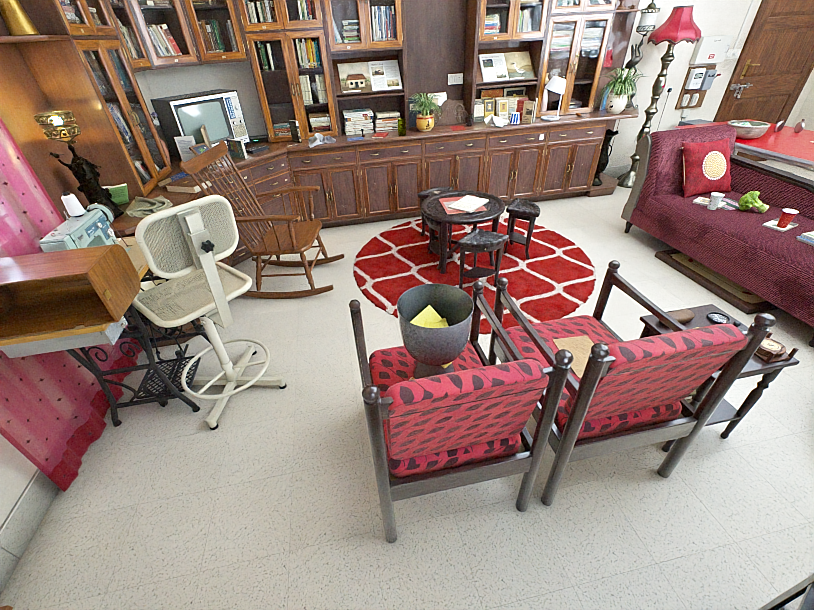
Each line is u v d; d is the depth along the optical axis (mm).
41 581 1432
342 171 3609
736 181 3123
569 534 1474
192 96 2965
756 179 2974
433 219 2950
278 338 2533
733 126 3323
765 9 3941
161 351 2484
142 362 2406
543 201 4266
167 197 2413
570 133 3821
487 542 1465
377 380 1616
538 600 1309
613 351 1116
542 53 3565
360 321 1563
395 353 1729
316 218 3824
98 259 1347
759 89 4437
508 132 3700
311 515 1581
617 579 1347
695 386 1357
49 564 1479
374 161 3606
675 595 1302
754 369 1428
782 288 2287
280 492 1668
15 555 1482
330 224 3949
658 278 2891
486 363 1705
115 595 1384
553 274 2995
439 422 1141
